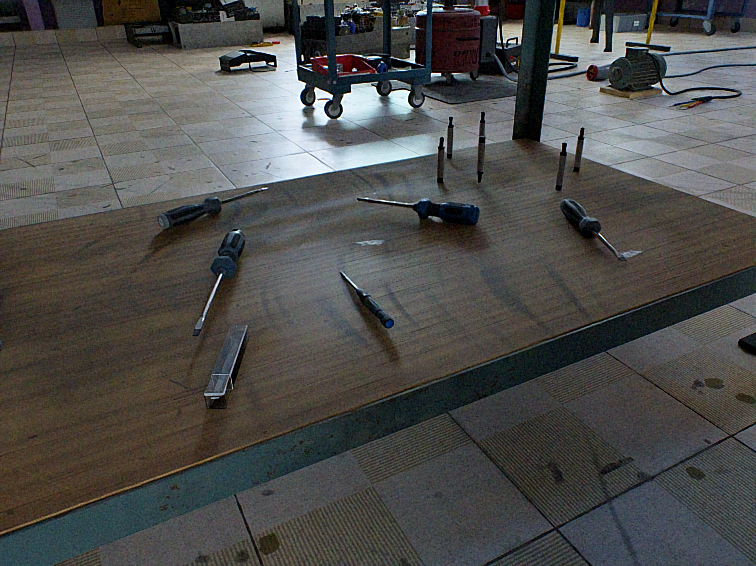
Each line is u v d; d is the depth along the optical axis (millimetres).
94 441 518
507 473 733
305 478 732
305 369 604
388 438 790
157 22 4828
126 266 815
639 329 715
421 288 748
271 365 611
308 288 752
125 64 3738
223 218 962
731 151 1900
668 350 955
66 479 480
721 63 3403
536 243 859
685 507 684
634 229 897
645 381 887
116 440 518
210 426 532
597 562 624
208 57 3951
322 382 585
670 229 895
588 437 786
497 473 734
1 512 452
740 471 730
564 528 662
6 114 2541
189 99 2756
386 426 576
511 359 623
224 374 568
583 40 4414
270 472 530
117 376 599
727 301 787
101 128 2299
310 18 3376
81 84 3144
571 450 766
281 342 647
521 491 708
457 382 598
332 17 2159
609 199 1008
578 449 767
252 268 804
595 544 643
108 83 3157
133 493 470
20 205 1577
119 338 659
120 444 514
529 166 1173
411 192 1054
